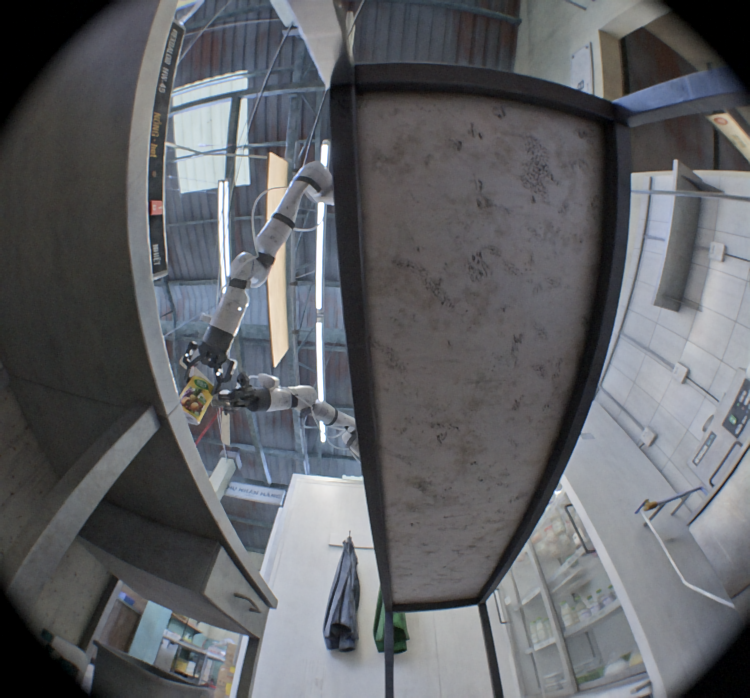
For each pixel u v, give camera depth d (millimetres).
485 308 314
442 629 1293
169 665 1981
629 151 201
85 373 313
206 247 4384
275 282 1735
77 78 116
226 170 2256
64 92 119
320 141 3268
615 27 817
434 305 313
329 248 4522
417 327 324
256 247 647
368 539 1901
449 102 217
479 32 2214
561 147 230
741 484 341
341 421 1058
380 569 541
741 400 516
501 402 370
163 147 267
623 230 243
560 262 288
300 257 4588
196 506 441
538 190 254
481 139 234
